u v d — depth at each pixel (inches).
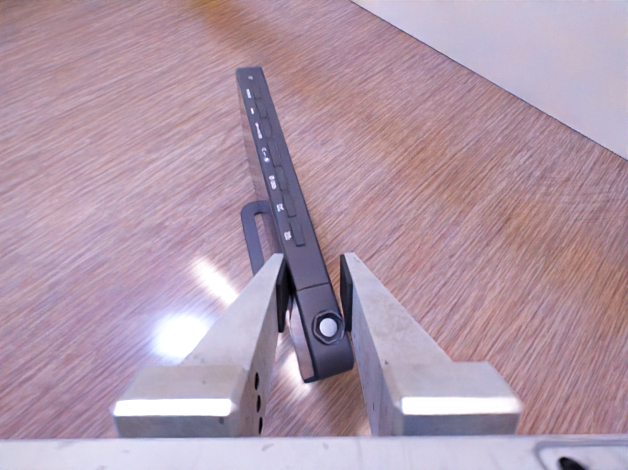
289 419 7.18
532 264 9.35
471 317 8.51
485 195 10.42
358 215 9.78
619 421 7.55
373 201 10.05
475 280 9.01
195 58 12.74
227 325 3.23
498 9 11.39
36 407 7.00
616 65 10.12
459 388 2.11
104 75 11.98
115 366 7.46
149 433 2.05
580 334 8.47
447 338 8.21
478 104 12.46
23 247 8.68
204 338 3.00
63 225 9.05
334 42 13.77
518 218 10.07
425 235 9.59
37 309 7.95
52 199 9.41
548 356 8.15
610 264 9.50
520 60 11.91
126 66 12.28
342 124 11.53
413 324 3.19
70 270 8.46
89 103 11.28
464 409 2.00
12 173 9.75
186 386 2.16
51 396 7.11
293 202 5.80
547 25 10.70
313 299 4.96
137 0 14.35
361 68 13.06
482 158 11.16
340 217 9.71
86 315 7.95
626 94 10.39
